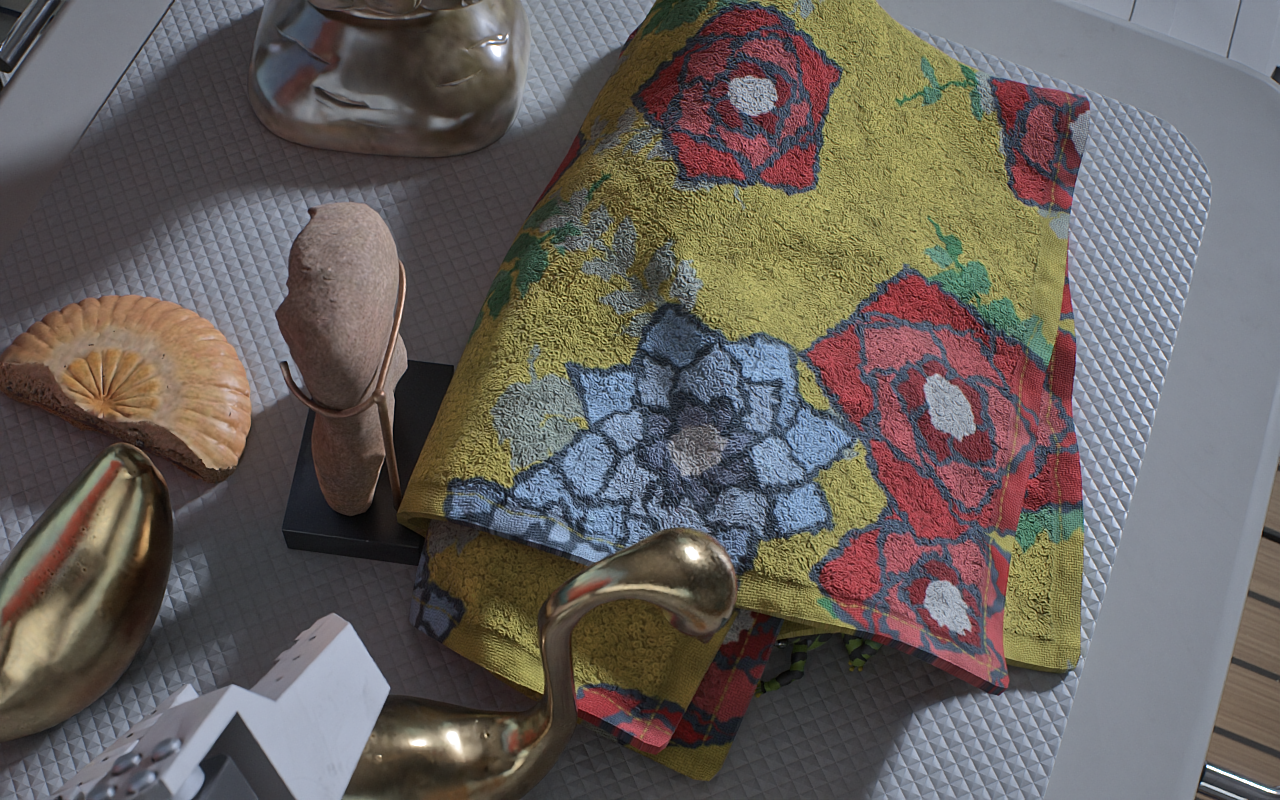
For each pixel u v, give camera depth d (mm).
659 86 472
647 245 450
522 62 520
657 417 441
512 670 425
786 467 431
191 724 285
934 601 429
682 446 437
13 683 422
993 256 486
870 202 479
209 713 285
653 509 432
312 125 512
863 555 426
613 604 431
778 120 464
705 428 436
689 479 433
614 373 445
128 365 472
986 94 509
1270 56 866
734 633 426
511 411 438
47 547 417
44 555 417
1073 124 509
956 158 501
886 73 492
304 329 369
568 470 434
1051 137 509
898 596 423
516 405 439
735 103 460
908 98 498
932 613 425
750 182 459
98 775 324
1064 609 453
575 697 386
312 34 503
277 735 300
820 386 444
